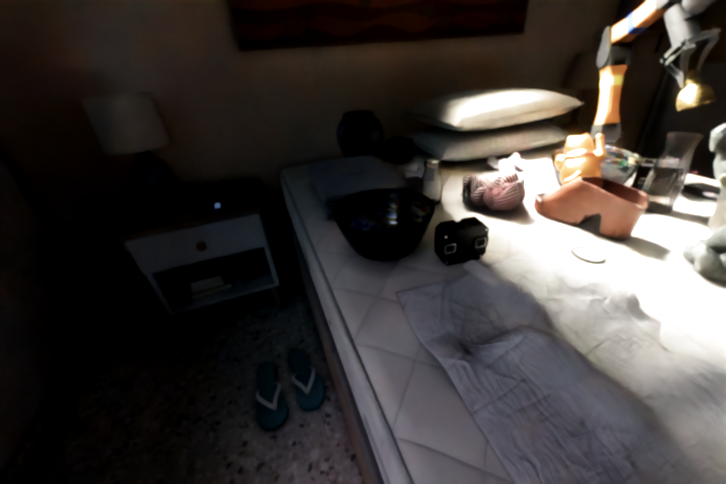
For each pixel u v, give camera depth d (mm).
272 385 1078
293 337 1279
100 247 1324
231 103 1286
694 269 630
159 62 1143
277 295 1393
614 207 710
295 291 1535
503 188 898
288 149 1456
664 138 2281
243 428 971
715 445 356
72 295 1267
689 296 566
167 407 1048
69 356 1168
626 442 359
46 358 1065
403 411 420
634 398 378
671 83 2164
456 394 434
